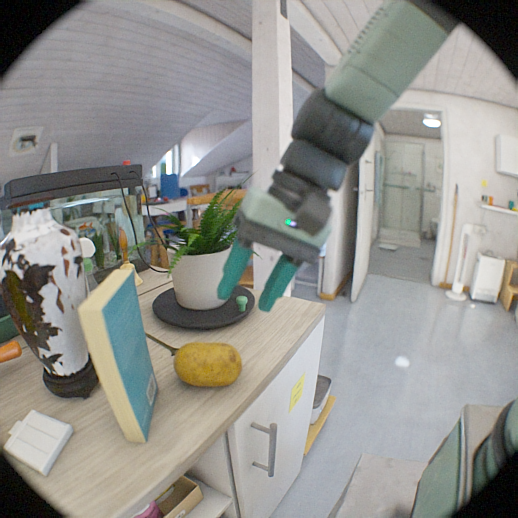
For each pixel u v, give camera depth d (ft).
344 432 3.760
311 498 2.644
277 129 3.635
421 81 6.751
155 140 13.966
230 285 1.064
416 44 0.514
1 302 1.509
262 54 3.354
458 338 5.893
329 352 5.965
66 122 8.333
